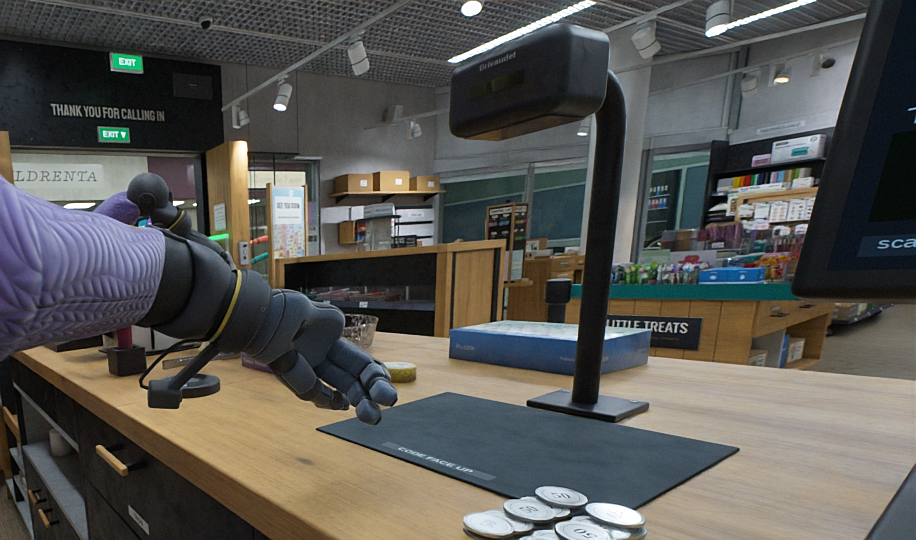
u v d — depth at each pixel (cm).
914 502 23.7
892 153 29.9
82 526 115.2
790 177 625.9
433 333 234.6
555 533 30.2
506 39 584.8
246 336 34.1
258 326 33.7
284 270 299.5
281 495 39.3
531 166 738.1
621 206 606.5
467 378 69.0
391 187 693.1
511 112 38.9
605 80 38.2
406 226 744.6
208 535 53.8
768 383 56.3
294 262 301.7
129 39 509.1
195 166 594.5
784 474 36.1
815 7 566.9
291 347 37.0
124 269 23.6
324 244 686.4
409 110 720.7
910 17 30.1
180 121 546.8
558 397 55.1
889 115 30.2
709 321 285.3
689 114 690.1
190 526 57.6
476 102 40.9
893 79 30.3
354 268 270.9
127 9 449.0
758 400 51.3
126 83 514.0
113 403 71.4
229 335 33.9
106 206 80.2
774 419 46.1
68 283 18.6
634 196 604.9
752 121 670.1
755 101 665.2
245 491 41.9
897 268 29.3
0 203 15.0
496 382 65.8
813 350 337.8
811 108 625.7
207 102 557.8
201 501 54.0
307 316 35.7
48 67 478.2
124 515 79.8
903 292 29.1
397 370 69.5
